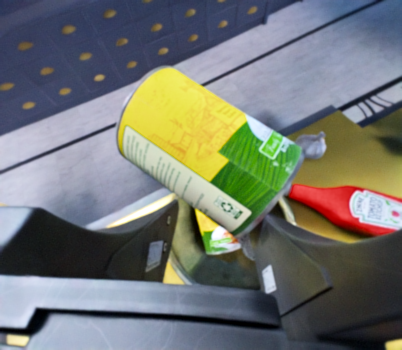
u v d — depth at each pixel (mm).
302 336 68
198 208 125
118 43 1883
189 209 393
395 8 2263
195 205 124
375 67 1928
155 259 98
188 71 2255
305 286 62
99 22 1721
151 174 130
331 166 433
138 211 441
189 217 392
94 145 1943
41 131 2103
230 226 116
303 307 66
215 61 2269
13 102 1914
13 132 2141
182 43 2155
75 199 1702
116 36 1848
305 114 1798
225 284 318
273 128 1777
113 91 2251
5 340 264
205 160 104
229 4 2074
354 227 343
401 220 327
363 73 1915
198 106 110
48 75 1860
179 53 2216
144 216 97
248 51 2267
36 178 1846
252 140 105
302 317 67
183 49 2209
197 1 1923
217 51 2338
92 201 1674
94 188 1728
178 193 127
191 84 120
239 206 105
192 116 107
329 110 496
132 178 1728
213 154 103
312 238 69
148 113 109
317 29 2269
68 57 1817
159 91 110
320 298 56
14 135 2120
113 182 1732
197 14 2008
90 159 1873
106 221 439
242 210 105
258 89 2004
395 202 341
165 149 110
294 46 2201
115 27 1795
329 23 2286
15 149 2032
